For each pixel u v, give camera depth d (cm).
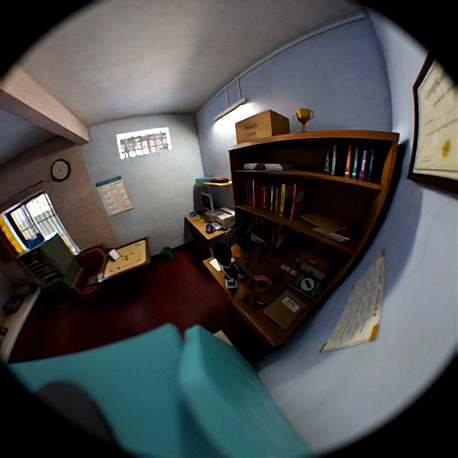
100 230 138.2
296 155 71.7
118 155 121.4
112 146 111.0
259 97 68.5
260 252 112.5
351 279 35.7
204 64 50.1
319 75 29.3
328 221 57.5
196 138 176.1
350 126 36.1
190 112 147.0
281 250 108.9
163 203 189.2
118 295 130.9
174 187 190.3
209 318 111.7
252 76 59.1
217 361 6.5
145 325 96.8
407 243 9.7
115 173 128.6
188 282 162.8
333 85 28.4
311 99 43.3
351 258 39.4
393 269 11.3
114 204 141.9
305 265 80.0
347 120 35.6
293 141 53.3
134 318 102.6
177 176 186.0
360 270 31.0
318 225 55.4
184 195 205.8
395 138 12.8
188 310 121.4
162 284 158.7
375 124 24.9
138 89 61.1
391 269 12.0
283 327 47.9
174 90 81.2
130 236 172.3
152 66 39.2
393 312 5.8
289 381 11.6
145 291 144.5
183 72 56.1
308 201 78.7
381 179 26.7
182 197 205.0
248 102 78.8
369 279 19.6
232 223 159.9
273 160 89.4
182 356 5.2
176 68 49.1
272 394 9.7
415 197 9.2
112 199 137.7
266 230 113.9
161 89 73.4
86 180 105.1
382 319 7.0
